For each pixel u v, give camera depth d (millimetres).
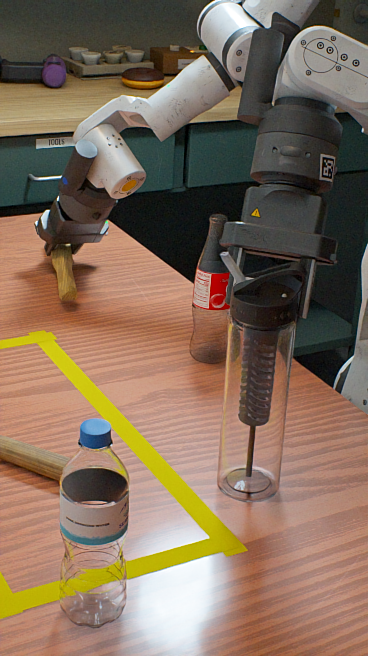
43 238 1624
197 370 1362
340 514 1068
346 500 1092
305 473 1138
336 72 989
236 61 1402
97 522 826
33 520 1032
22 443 1123
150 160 2192
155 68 2538
